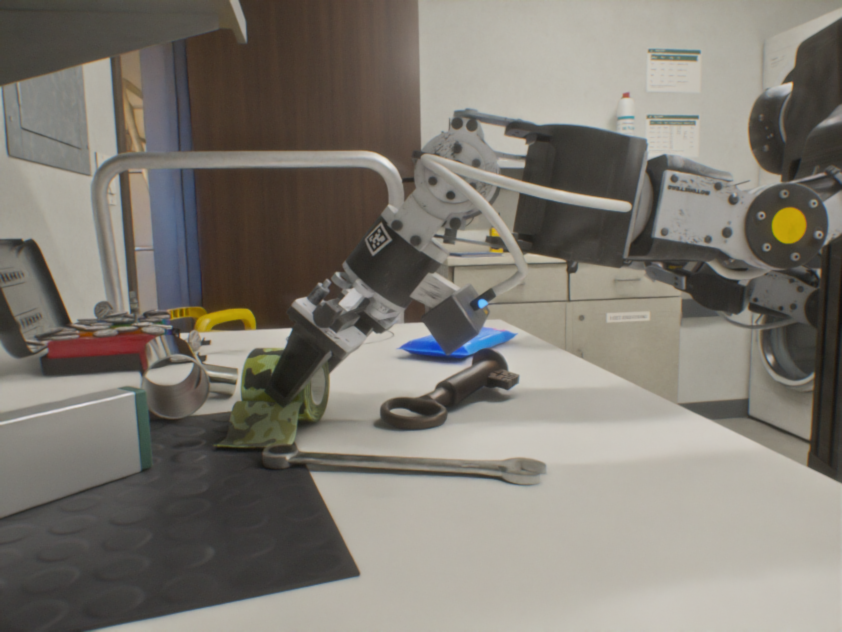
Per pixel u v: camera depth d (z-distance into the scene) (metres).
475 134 0.414
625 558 0.279
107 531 0.310
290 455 0.389
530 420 0.484
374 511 0.332
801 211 0.417
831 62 0.580
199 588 0.258
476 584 0.261
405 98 2.556
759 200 0.415
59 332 0.698
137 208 3.637
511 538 0.300
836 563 0.270
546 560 0.279
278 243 2.551
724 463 0.387
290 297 2.585
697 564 0.273
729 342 3.432
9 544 0.298
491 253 2.642
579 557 0.281
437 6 2.969
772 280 0.768
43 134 1.149
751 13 3.218
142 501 0.345
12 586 0.262
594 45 3.110
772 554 0.279
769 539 0.292
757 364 3.372
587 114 3.148
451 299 0.393
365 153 0.915
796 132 0.652
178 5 0.811
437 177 0.413
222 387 0.561
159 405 0.522
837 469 0.631
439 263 0.447
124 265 1.613
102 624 0.236
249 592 0.255
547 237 0.426
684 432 0.447
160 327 0.729
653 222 0.422
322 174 2.544
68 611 0.243
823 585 0.254
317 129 2.519
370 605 0.248
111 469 0.371
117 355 0.684
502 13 3.020
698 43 3.193
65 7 0.806
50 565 0.278
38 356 0.788
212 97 2.444
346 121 2.532
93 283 1.387
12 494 0.329
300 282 2.584
